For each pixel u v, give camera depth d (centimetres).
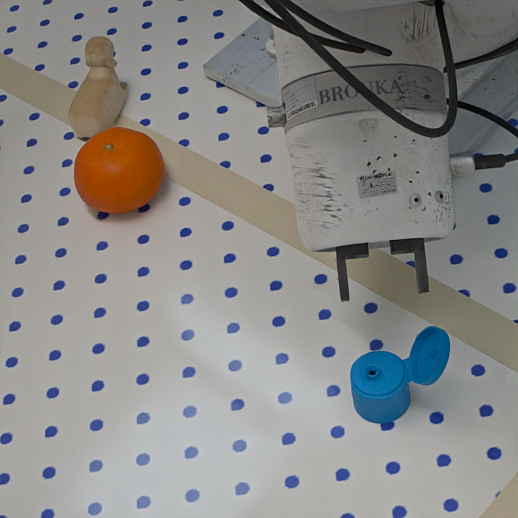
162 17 75.2
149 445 57.1
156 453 56.8
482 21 47.8
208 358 59.5
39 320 62.3
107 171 62.8
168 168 67.3
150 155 63.8
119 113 70.4
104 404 58.8
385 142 51.7
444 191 53.1
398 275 61.0
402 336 58.8
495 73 67.0
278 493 54.8
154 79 71.8
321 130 51.4
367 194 51.9
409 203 52.1
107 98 68.3
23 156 69.5
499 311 59.0
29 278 64.0
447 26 50.5
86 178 63.3
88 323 61.7
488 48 51.5
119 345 60.7
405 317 59.5
